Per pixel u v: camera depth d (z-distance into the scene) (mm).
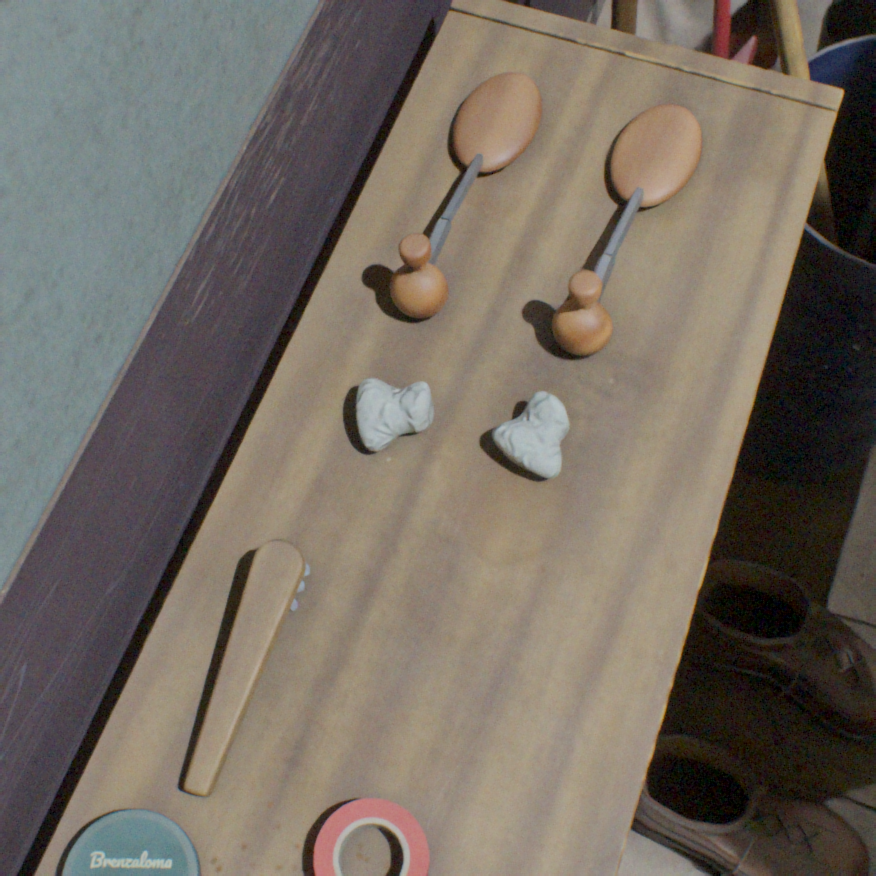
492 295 921
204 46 690
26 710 731
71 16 551
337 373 896
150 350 740
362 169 1047
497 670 797
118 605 821
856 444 1606
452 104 1002
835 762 1560
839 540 1689
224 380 882
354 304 921
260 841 755
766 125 984
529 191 962
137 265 696
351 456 867
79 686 799
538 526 840
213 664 804
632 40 1024
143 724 788
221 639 811
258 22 751
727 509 1714
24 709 728
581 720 781
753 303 912
